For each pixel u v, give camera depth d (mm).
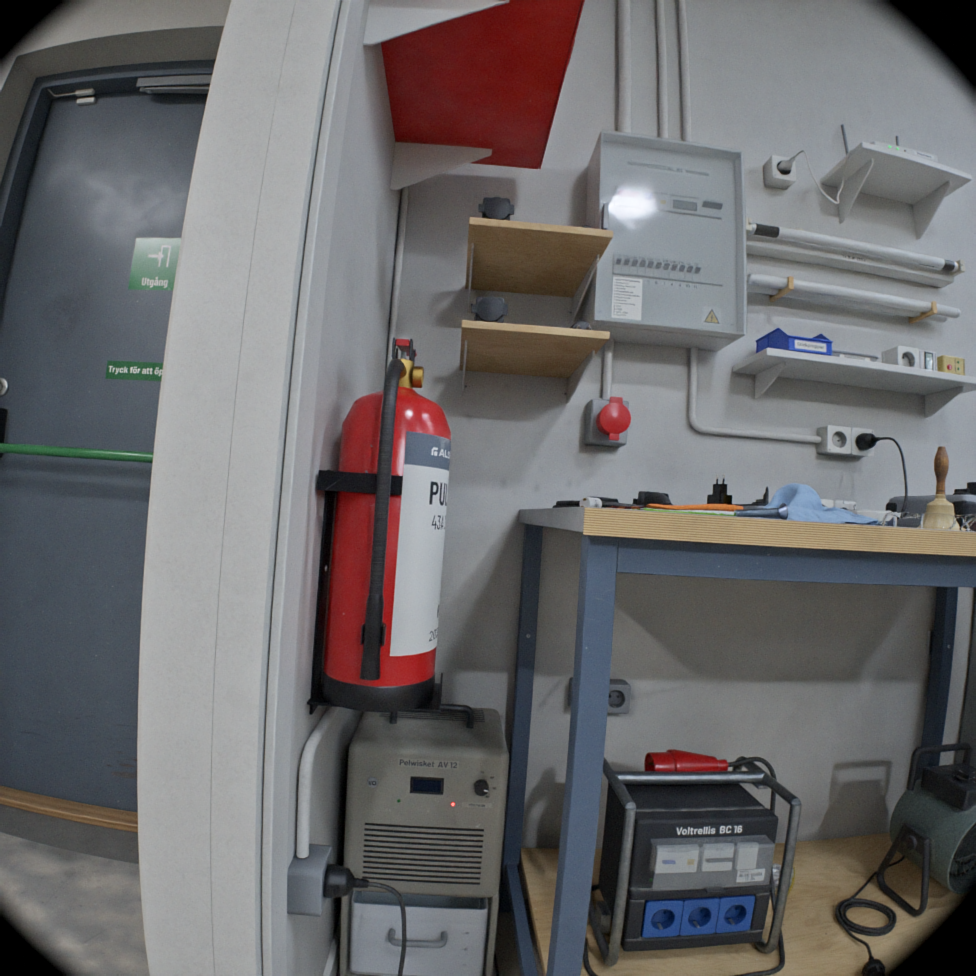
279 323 533
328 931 899
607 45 1295
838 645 1248
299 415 550
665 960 835
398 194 1215
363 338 934
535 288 1220
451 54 849
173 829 506
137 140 1427
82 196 1413
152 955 497
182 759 510
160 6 1254
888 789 1238
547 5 737
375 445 688
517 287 1222
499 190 1264
